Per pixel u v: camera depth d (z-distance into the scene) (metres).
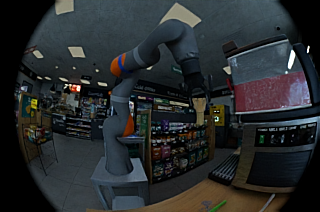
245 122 0.238
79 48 1.258
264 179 0.093
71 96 3.759
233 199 0.132
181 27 0.201
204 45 1.636
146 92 3.922
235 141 2.587
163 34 0.225
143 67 0.407
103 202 0.253
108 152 0.478
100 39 1.281
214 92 4.202
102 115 4.987
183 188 1.019
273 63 0.185
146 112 1.495
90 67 2.348
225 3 0.478
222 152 2.447
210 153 1.995
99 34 1.125
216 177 0.288
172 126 1.562
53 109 1.634
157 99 3.438
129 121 0.569
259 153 0.157
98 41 1.317
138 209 0.137
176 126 1.602
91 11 0.483
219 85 3.879
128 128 0.566
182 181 1.224
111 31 1.161
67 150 1.134
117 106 0.497
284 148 0.075
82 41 1.091
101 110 4.721
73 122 2.367
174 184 1.141
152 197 0.789
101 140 2.938
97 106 4.837
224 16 0.744
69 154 1.042
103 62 2.240
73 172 0.633
